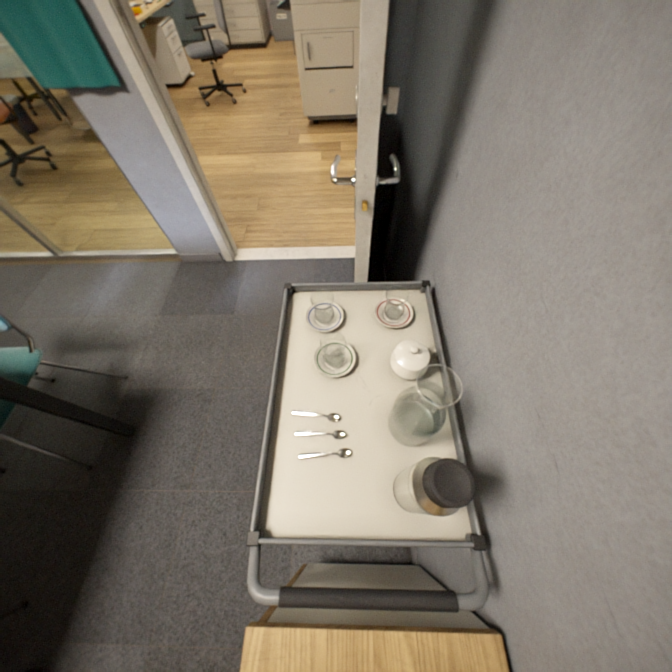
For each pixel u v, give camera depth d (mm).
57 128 3282
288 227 2174
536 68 369
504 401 453
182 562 1117
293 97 3480
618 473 262
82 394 1512
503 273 452
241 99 3512
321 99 2828
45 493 1267
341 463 572
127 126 1302
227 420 1407
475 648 436
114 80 1137
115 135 1335
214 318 1744
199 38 4663
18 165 2857
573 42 309
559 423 335
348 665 432
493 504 491
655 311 229
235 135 3012
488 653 432
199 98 3582
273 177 2552
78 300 1867
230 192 2454
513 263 425
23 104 3713
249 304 1791
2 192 2602
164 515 1204
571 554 319
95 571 1114
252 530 492
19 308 1851
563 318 327
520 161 405
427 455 574
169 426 1404
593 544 290
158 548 1144
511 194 428
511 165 427
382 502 534
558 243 334
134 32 1071
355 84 2724
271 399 616
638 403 243
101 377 1562
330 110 2907
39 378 1480
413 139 1049
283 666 434
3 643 1016
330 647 443
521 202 404
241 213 2291
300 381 670
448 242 697
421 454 575
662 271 224
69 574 1112
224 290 1862
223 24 2965
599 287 280
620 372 259
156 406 1461
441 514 363
